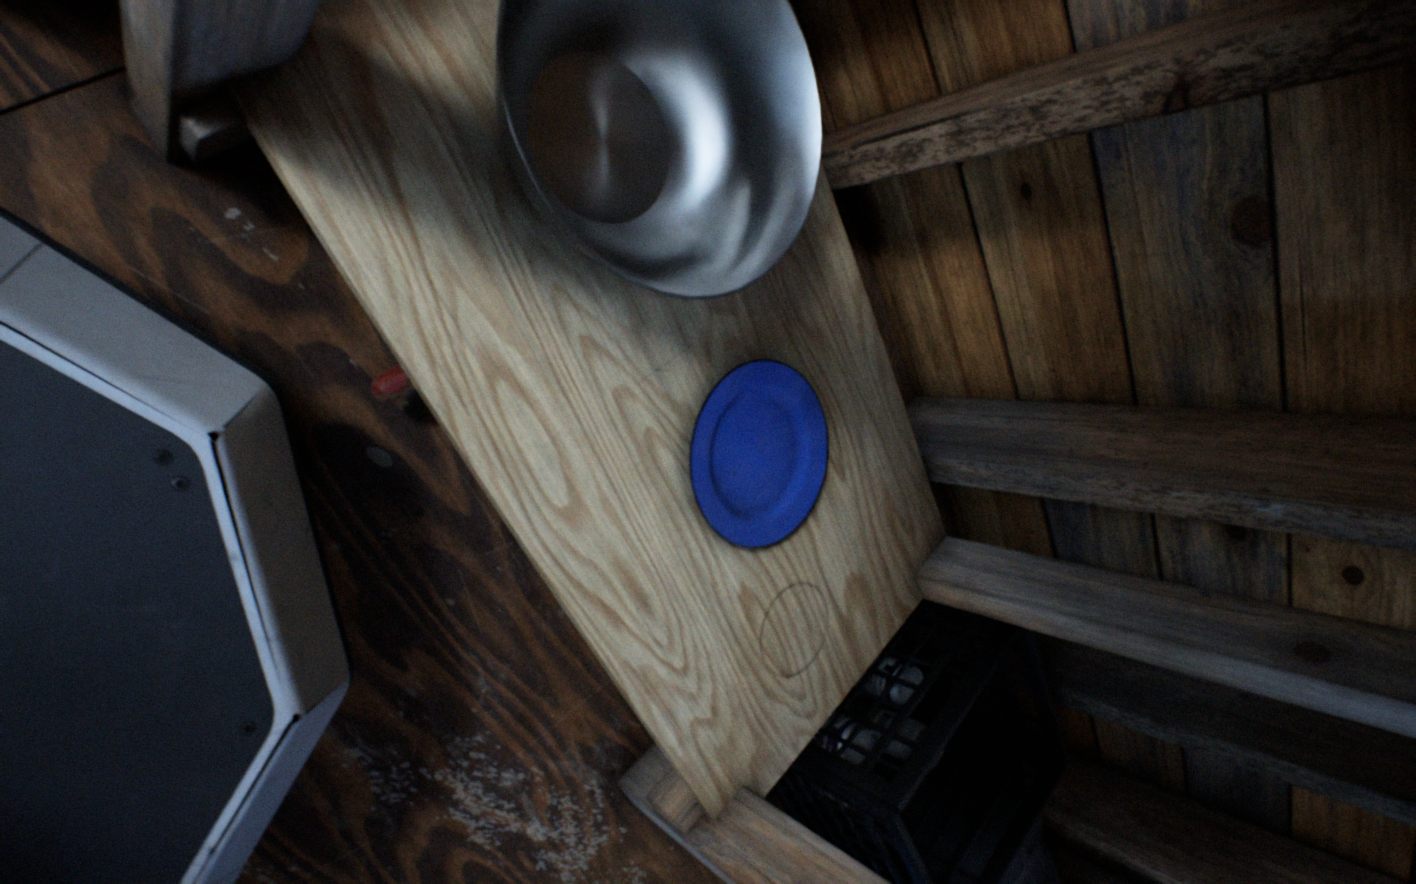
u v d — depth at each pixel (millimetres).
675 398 675
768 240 590
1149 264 744
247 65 415
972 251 884
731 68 602
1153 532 948
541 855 812
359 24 470
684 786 794
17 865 329
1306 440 685
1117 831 1216
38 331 320
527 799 794
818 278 780
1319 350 677
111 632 347
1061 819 1275
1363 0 417
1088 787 1302
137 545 351
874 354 854
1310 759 811
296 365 605
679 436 683
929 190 875
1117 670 1023
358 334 634
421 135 505
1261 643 667
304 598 439
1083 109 564
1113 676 1017
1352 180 581
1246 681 673
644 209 625
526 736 785
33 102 478
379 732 682
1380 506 587
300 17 385
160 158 526
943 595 939
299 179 459
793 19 557
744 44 584
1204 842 1141
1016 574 881
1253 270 677
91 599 341
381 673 678
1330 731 826
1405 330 616
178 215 538
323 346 617
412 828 711
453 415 543
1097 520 1000
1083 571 839
